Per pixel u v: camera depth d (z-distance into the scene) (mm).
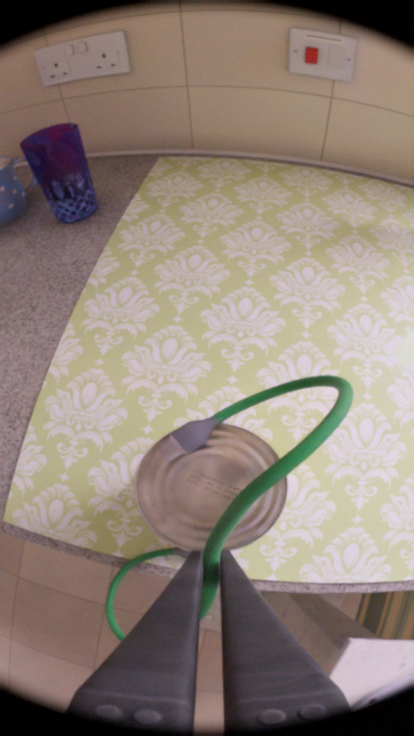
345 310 342
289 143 457
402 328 331
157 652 56
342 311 342
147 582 980
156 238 399
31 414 307
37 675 758
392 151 417
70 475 278
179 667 50
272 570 237
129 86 382
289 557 241
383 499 257
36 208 455
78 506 266
